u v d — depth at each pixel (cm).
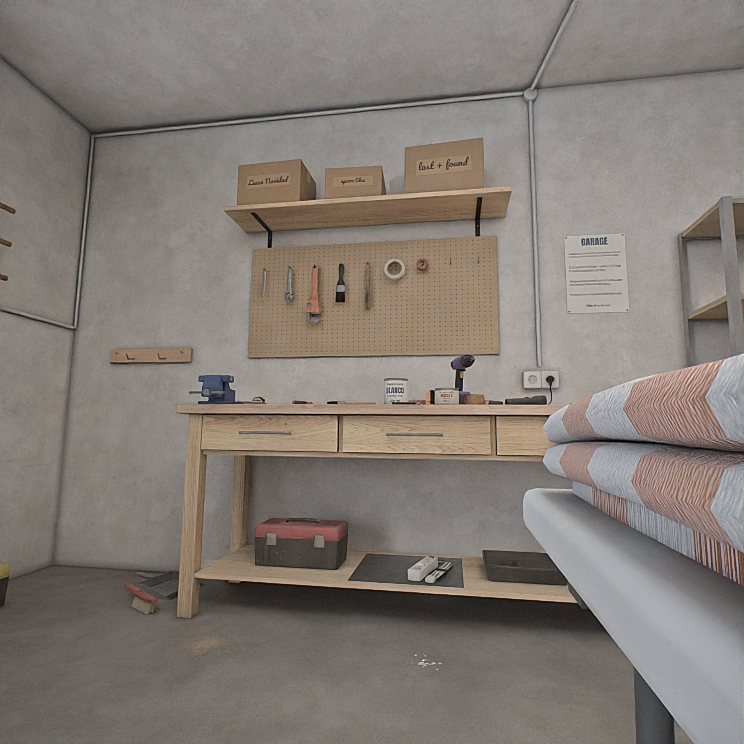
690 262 245.6
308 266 278.0
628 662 168.8
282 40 239.0
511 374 252.8
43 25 231.6
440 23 228.1
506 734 127.8
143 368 288.4
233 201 293.2
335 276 274.5
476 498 247.6
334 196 251.7
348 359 268.4
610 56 246.9
